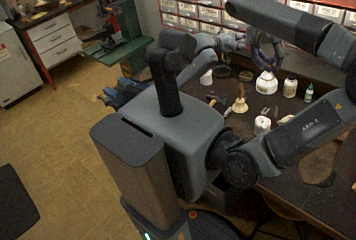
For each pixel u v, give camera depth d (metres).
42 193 2.265
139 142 0.632
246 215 1.852
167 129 0.701
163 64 0.619
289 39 0.605
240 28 1.274
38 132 2.876
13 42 2.973
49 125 2.934
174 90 0.703
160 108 0.737
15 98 3.259
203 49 1.042
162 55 0.614
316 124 0.526
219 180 2.046
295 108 1.319
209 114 0.717
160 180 0.661
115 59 1.906
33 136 2.840
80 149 2.586
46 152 2.629
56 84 3.549
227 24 1.317
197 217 1.630
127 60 2.137
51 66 3.287
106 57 1.951
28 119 3.080
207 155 0.701
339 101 0.493
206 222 1.597
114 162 0.666
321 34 0.524
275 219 1.795
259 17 0.648
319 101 0.524
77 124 2.868
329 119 0.506
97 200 2.135
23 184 2.368
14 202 2.229
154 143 0.622
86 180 2.300
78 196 2.190
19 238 1.977
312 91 1.294
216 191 1.677
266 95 1.423
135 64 2.182
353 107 0.473
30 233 1.997
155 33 2.133
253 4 0.657
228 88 1.515
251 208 1.884
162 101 0.704
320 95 1.357
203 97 1.492
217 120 0.698
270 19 0.619
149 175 0.617
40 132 2.870
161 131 0.699
